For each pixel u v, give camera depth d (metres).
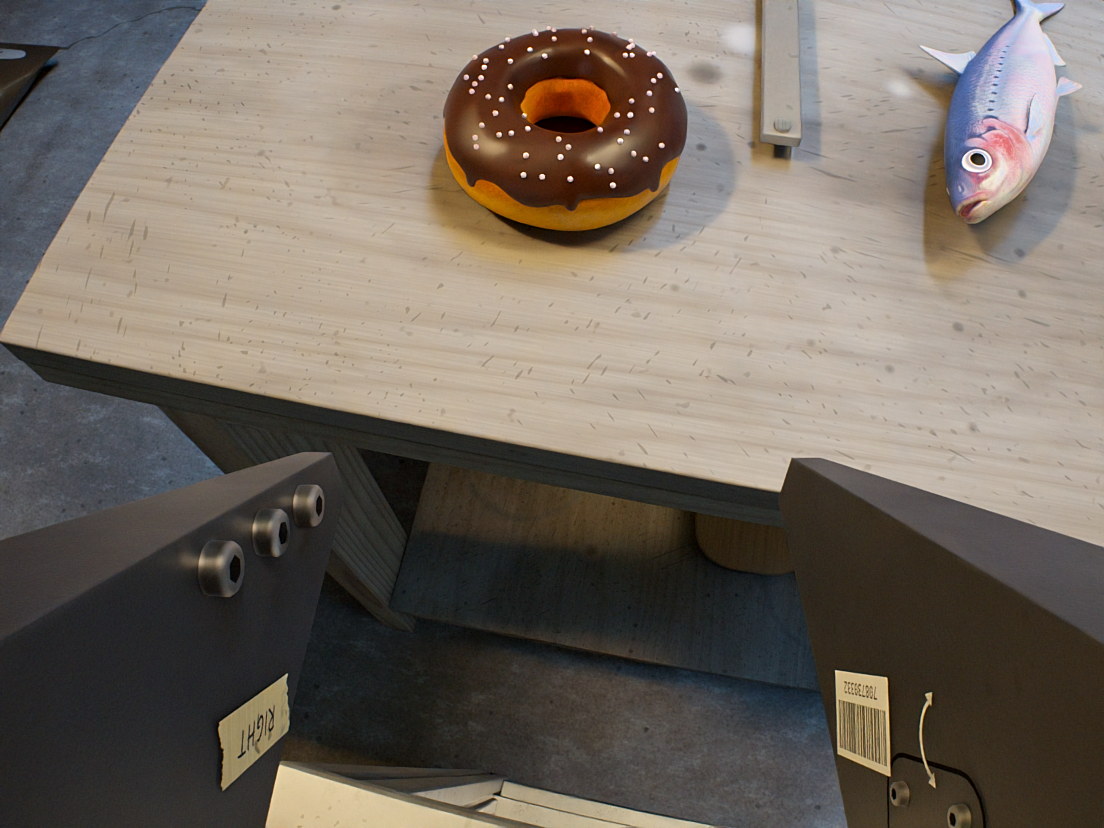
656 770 0.968
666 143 0.304
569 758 0.975
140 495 1.128
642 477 0.289
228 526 0.086
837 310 0.311
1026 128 0.309
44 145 1.458
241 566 0.082
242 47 0.381
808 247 0.325
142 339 0.302
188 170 0.343
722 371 0.297
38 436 1.168
